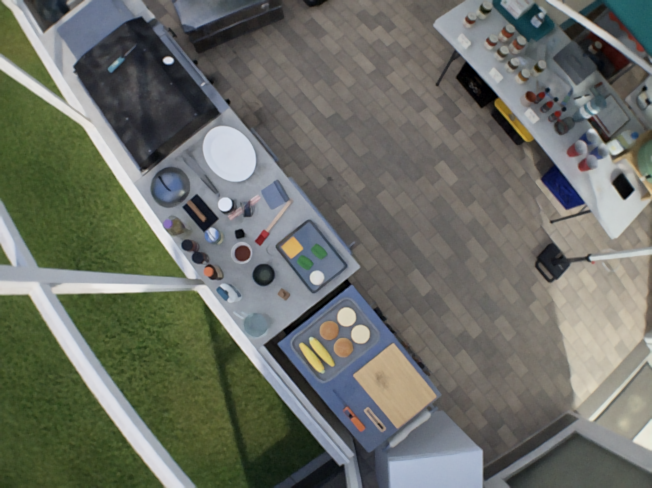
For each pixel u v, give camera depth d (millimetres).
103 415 3018
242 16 3108
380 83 3290
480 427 3013
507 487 2552
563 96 2495
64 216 3185
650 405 2997
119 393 979
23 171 3234
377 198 3195
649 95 2513
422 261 3145
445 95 3279
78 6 2431
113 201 3185
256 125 3260
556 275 3076
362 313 2201
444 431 2581
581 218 3172
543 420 3010
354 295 2231
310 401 2696
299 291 2235
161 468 925
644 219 3168
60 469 2972
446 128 3250
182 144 2321
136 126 2195
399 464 2187
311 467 2993
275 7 3168
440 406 3034
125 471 2972
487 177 3208
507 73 2524
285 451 2995
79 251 3150
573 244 3150
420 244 3158
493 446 2995
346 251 2254
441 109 3266
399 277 3135
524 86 2515
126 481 2966
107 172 3221
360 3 3370
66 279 1112
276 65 3312
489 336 3084
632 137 2226
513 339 3080
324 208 3190
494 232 3164
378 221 3178
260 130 3255
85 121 2641
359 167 3220
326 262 2248
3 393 3040
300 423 3011
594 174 2455
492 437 3003
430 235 3165
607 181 2450
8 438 2998
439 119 3258
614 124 2486
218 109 2387
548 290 3115
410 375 2162
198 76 2410
